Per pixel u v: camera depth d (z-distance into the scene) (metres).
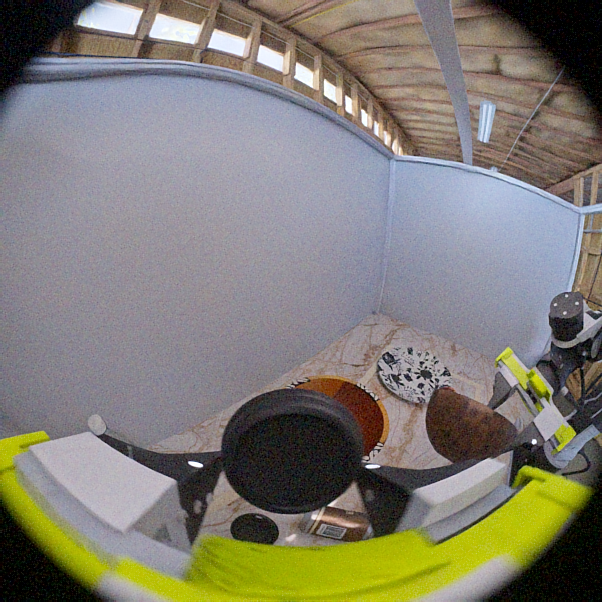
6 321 0.075
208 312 0.369
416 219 0.733
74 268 0.174
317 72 1.169
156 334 0.303
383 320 0.912
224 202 0.323
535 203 0.319
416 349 0.674
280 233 0.434
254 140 0.311
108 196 0.183
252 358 0.487
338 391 0.480
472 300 0.643
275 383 0.569
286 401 0.078
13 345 0.085
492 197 0.467
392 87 1.504
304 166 0.415
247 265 0.401
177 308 0.321
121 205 0.204
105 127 0.127
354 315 0.825
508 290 0.512
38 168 0.070
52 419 0.136
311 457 0.071
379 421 0.374
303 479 0.067
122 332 0.255
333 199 0.521
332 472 0.069
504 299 0.532
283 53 0.884
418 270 0.790
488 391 0.452
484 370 0.548
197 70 0.157
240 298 0.413
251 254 0.399
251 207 0.364
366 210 0.661
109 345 0.240
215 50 0.571
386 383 0.533
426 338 0.773
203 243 0.322
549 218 0.284
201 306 0.355
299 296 0.542
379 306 0.964
